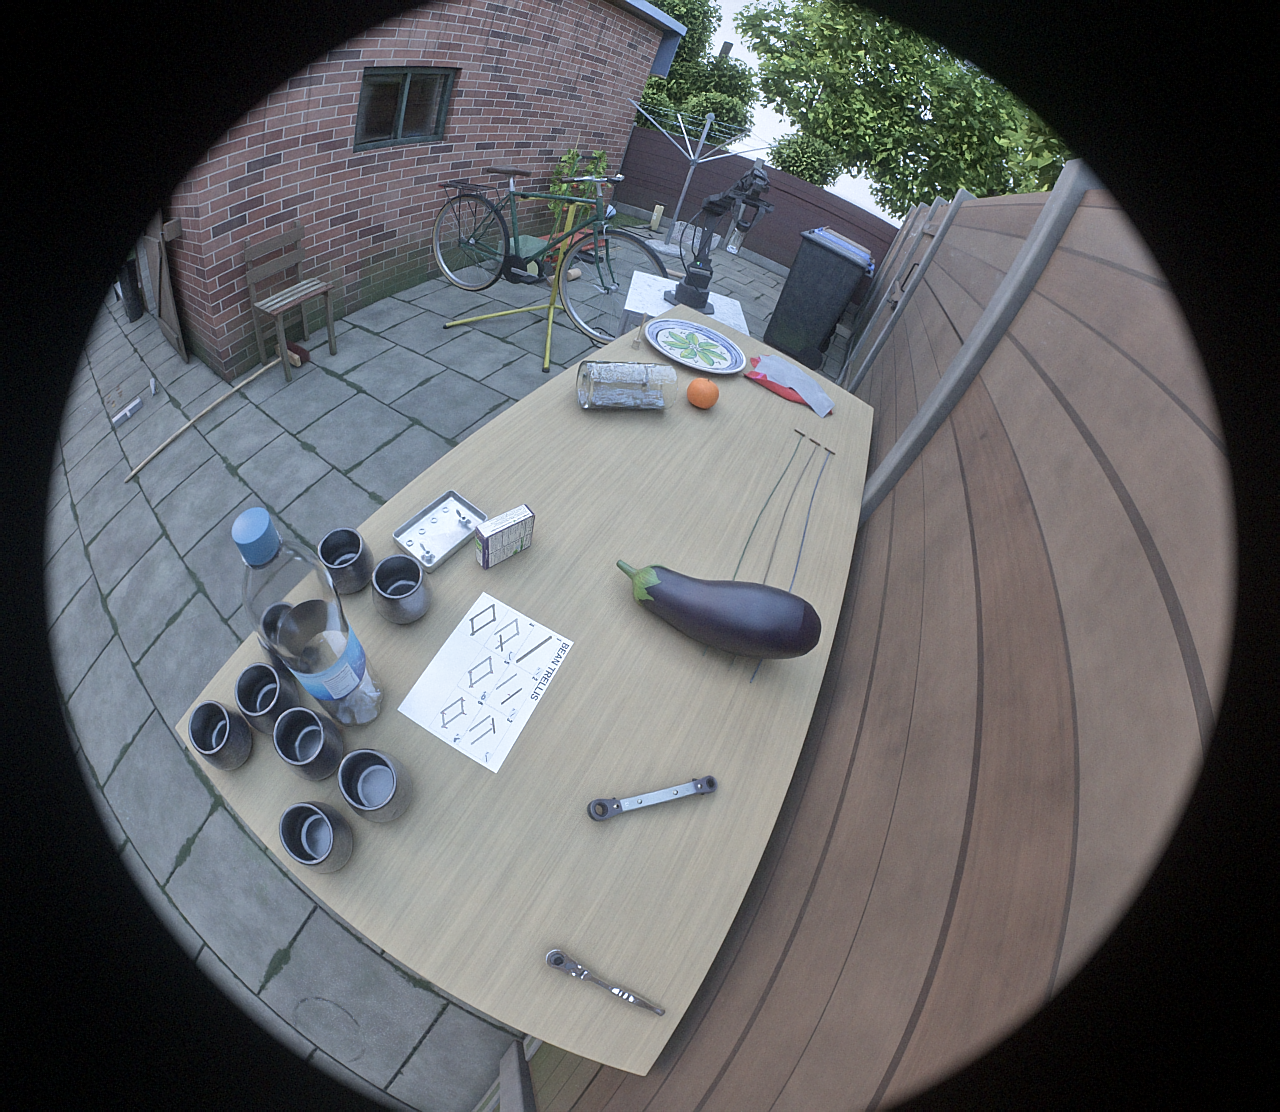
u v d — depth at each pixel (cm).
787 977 33.4
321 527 154.6
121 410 147.6
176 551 126.2
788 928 40.3
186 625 112.9
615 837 50.5
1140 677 17.5
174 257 133.5
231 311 159.4
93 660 85.0
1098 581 25.7
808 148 411.5
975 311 81.6
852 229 442.7
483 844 45.9
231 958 59.3
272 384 191.8
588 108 285.6
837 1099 15.1
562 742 56.2
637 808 52.4
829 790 54.3
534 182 313.6
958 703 39.1
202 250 117.7
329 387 200.3
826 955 31.5
